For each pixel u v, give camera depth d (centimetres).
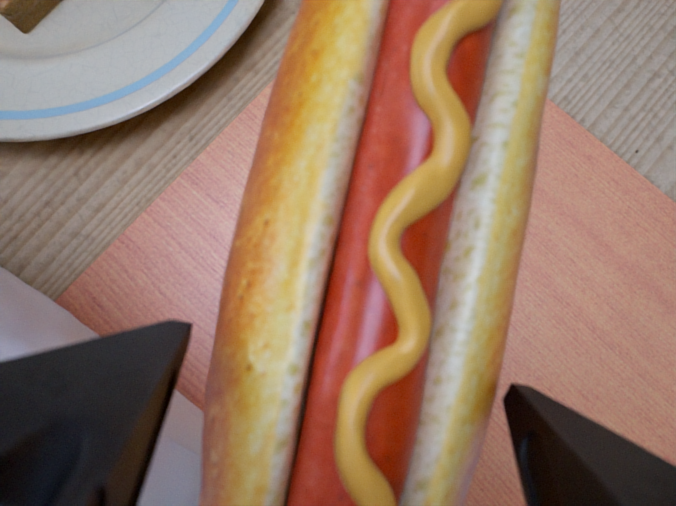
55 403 6.9
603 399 25.2
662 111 27.4
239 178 26.4
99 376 7.8
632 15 28.2
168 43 25.4
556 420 9.9
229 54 27.5
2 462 5.7
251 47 27.6
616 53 27.8
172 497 17.4
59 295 25.7
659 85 27.6
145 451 8.6
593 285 25.9
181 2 25.8
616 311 25.8
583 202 26.5
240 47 27.6
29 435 6.2
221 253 25.9
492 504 24.4
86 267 25.9
